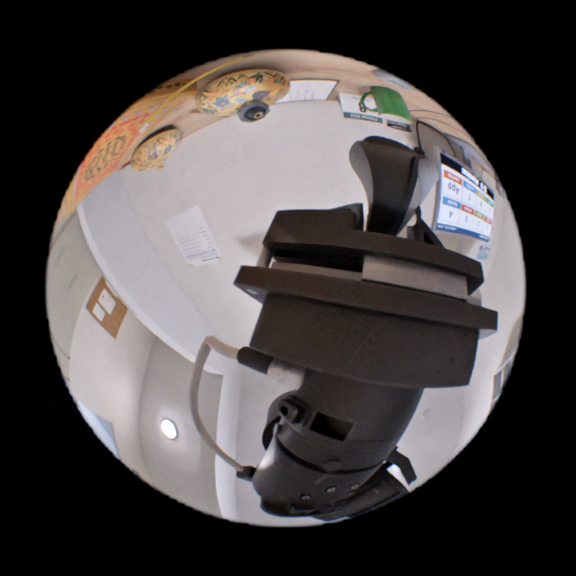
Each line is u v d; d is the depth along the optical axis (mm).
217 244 710
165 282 820
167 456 756
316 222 56
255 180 505
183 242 694
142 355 1786
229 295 962
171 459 737
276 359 60
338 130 341
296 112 302
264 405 1380
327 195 536
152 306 702
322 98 221
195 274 849
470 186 180
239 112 120
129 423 840
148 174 408
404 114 95
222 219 620
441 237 561
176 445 954
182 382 1620
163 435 1021
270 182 511
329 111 284
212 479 503
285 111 300
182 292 970
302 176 490
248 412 1339
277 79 68
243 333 1292
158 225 614
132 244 561
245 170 475
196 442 1048
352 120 296
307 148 410
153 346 2056
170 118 123
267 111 133
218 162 442
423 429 705
